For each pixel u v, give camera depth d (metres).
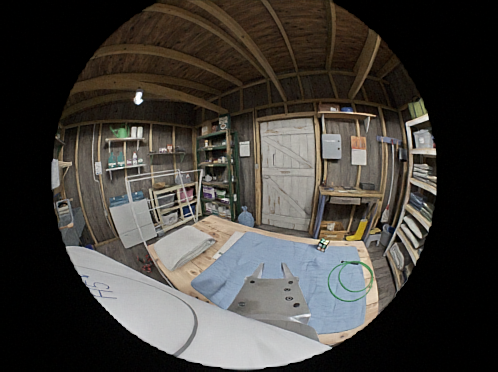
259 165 2.136
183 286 0.294
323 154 1.468
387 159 0.898
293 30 0.556
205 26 0.436
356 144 1.216
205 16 0.327
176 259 0.398
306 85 1.505
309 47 0.816
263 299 0.068
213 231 0.745
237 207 2.436
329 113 1.224
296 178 1.893
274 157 2.045
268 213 2.246
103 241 0.847
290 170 1.911
